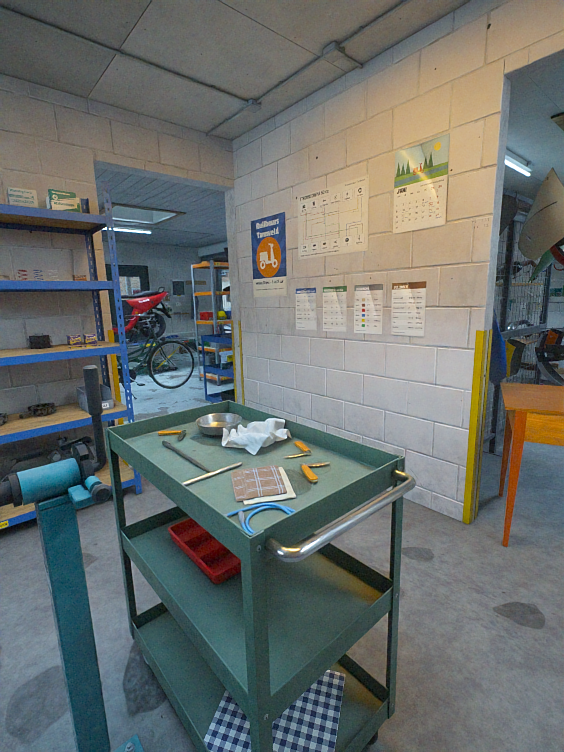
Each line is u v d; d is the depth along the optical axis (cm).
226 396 407.7
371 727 95.9
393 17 176.6
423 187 195.9
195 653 120.3
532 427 172.1
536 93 248.0
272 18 175.0
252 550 60.4
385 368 231.0
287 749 93.8
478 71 170.5
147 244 842.6
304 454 101.9
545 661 128.3
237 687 72.1
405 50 193.0
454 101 179.3
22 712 116.9
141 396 507.9
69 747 107.3
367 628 88.1
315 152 246.2
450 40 176.7
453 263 191.0
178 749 106.1
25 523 218.7
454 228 187.9
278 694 70.0
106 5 164.6
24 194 199.0
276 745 94.7
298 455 101.5
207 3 165.2
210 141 296.9
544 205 214.1
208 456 104.1
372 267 226.7
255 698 66.3
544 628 140.8
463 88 175.6
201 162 294.4
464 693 118.8
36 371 240.4
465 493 203.5
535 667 126.3
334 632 87.3
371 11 172.5
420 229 201.1
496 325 194.3
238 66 210.3
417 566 174.9
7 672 129.9
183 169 286.3
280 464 97.8
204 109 256.5
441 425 208.5
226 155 307.5
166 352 907.9
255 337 324.6
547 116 281.1
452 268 191.5
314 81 227.1
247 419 134.5
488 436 285.1
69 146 236.4
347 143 227.0
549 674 123.9
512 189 478.4
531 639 136.5
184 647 122.5
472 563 175.8
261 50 197.4
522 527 201.6
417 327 210.0
